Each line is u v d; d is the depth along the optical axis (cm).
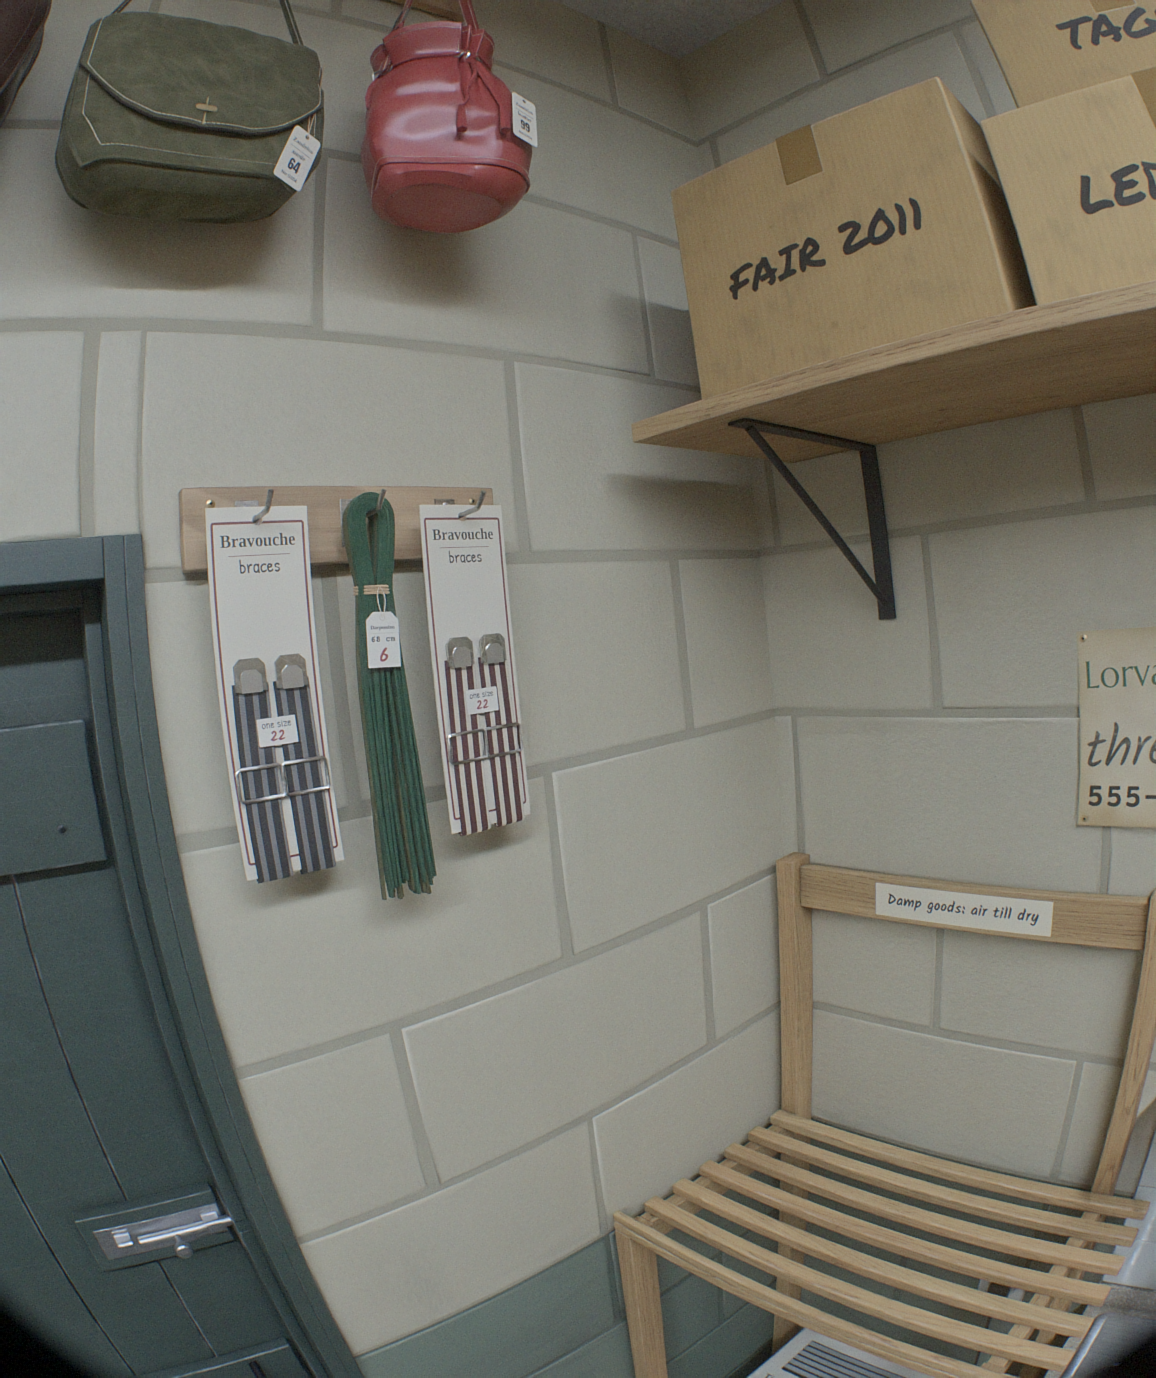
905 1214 75.4
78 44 49.4
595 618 90.6
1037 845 82.1
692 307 78.5
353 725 71.0
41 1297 45.6
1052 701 80.2
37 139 48.7
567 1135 83.4
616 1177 87.9
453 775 72.1
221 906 61.1
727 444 89.7
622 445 94.6
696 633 101.4
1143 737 71.2
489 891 79.4
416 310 76.7
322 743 64.0
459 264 80.3
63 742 59.0
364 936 69.9
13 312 49.7
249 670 59.3
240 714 59.0
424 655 76.3
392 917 72.0
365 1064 68.3
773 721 111.1
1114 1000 73.1
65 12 47.4
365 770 71.5
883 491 95.0
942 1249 66.6
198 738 61.2
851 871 100.0
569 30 93.3
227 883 61.8
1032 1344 45.9
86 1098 56.5
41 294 51.3
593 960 87.7
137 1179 57.9
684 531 100.8
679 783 98.0
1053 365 59.2
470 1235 73.1
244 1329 60.5
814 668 105.7
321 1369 61.0
